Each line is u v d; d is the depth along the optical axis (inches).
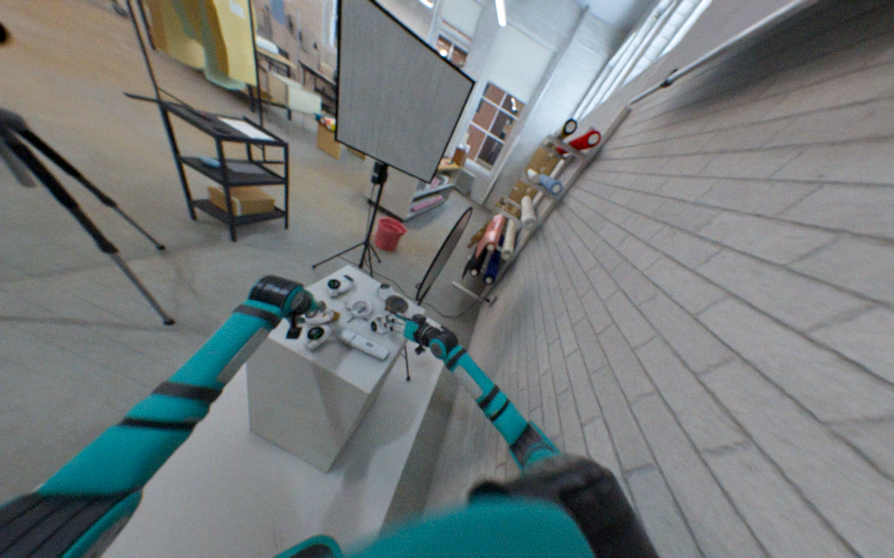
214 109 133.03
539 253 64.54
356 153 189.09
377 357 28.06
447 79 41.15
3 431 34.39
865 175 15.31
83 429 36.37
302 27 231.77
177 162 61.50
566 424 23.58
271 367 28.23
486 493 7.45
